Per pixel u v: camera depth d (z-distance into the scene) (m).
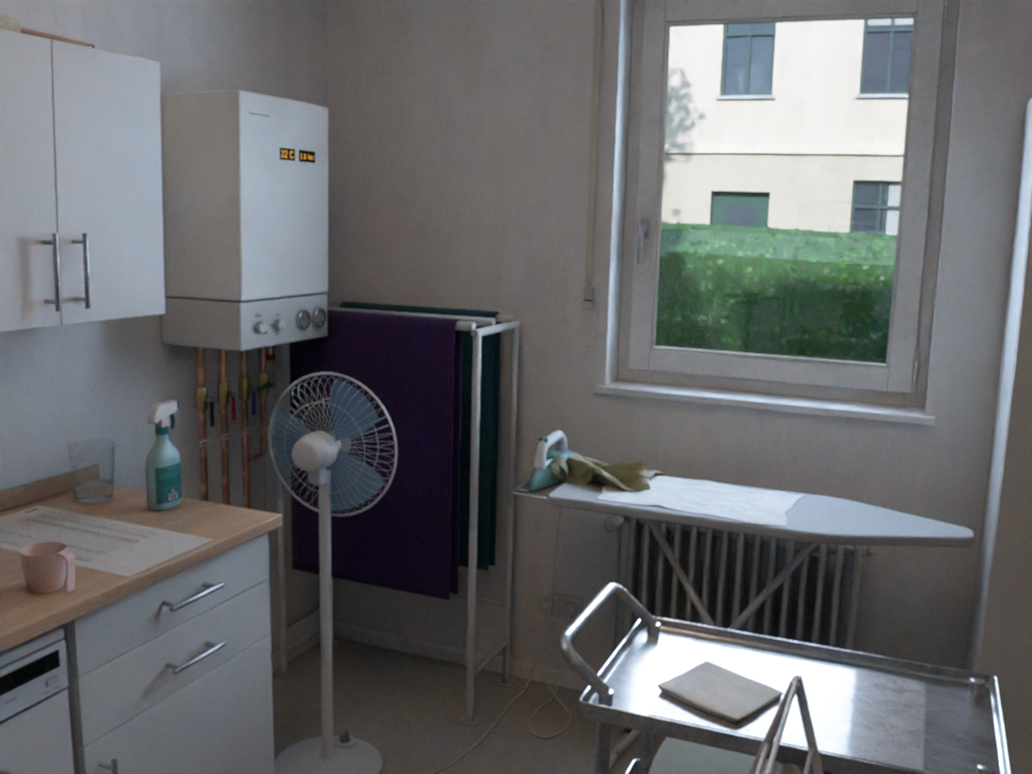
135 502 2.466
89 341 2.596
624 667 1.761
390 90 3.400
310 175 2.957
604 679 1.710
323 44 3.458
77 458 2.593
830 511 2.634
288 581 3.564
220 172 2.676
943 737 1.530
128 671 2.000
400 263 3.483
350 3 3.411
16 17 2.282
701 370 3.228
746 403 3.045
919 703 1.639
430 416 3.062
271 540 3.445
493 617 3.544
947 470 2.868
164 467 2.388
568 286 3.249
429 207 3.406
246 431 3.099
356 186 3.507
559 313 3.275
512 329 3.257
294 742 3.031
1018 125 2.663
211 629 2.240
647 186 3.209
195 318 2.782
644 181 3.210
